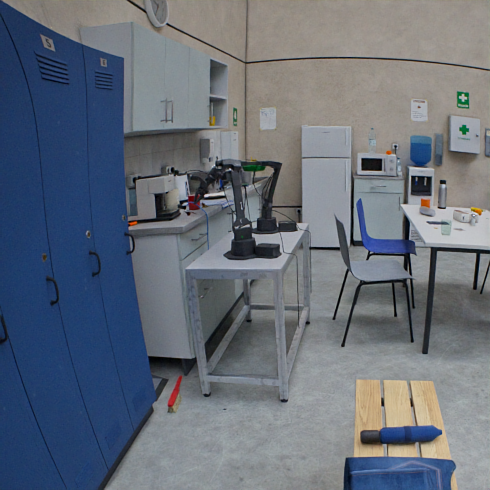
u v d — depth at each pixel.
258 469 1.847
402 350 2.863
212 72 3.363
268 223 2.692
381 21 4.422
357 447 1.325
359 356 2.793
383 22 4.426
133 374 1.923
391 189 4.943
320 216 4.963
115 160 1.600
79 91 1.233
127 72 1.828
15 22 0.974
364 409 1.510
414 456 1.278
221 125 3.582
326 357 2.783
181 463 1.853
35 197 1.114
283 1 4.378
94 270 1.553
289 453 1.951
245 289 3.166
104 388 1.654
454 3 4.204
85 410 1.495
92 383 1.559
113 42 1.756
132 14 2.153
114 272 1.717
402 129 5.035
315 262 4.679
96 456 1.549
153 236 2.213
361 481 1.149
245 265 2.076
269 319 3.321
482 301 3.670
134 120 1.959
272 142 5.238
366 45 4.592
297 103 5.000
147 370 2.073
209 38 3.480
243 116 5.042
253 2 4.398
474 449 1.941
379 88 4.834
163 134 2.956
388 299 3.694
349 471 1.185
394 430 1.321
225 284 3.051
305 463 1.890
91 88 1.299
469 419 2.161
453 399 2.334
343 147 4.611
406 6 4.293
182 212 2.584
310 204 4.914
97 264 1.573
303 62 4.755
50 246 1.238
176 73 2.336
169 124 2.399
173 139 3.152
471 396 2.354
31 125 1.037
